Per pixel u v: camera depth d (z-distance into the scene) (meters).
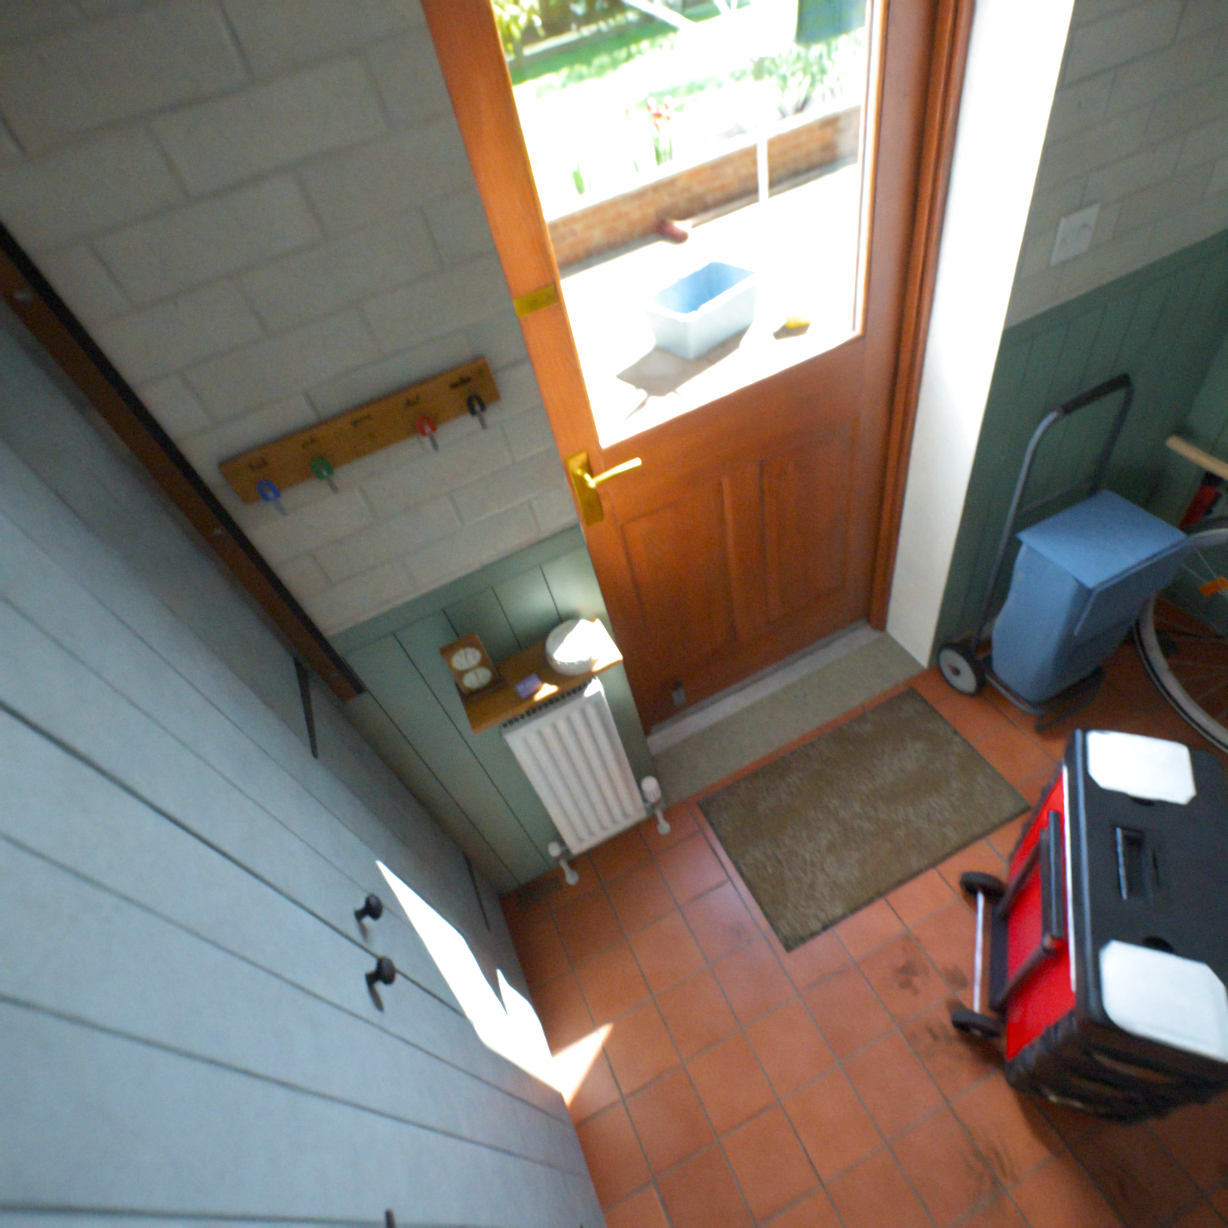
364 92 0.739
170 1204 0.419
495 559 1.203
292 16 0.680
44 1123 0.367
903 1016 1.592
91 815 0.508
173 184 0.722
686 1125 1.537
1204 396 1.808
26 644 0.526
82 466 0.740
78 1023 0.419
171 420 0.859
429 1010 0.987
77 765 0.518
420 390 0.948
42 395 0.728
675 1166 1.496
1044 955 1.222
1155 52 1.115
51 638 0.560
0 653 0.495
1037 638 1.734
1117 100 1.142
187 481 0.905
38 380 0.735
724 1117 1.533
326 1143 0.601
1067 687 1.917
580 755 1.564
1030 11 1.062
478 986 1.287
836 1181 1.428
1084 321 1.452
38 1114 0.366
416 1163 0.741
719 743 2.143
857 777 1.981
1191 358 1.704
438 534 1.123
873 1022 1.595
